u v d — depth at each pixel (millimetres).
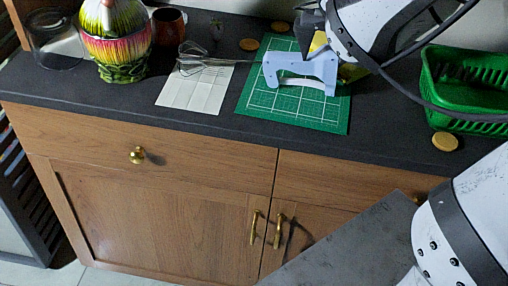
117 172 963
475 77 902
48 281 1414
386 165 777
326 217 948
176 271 1304
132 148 890
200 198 981
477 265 289
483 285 289
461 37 1015
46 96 810
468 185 319
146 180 966
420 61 980
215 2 1061
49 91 821
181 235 1137
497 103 883
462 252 294
